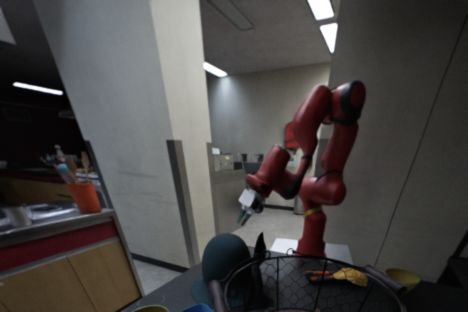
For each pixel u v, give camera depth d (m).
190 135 1.924
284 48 3.418
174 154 1.847
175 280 0.760
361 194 1.393
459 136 1.080
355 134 0.883
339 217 1.522
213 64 4.095
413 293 0.712
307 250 1.102
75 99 2.016
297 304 0.650
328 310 0.628
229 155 3.559
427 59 1.003
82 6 1.563
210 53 3.639
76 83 1.921
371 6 0.996
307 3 2.390
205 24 2.813
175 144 1.806
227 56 3.741
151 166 2.022
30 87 5.888
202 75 1.874
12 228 1.178
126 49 1.580
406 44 1.008
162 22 1.466
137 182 2.205
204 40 3.215
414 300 0.678
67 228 1.389
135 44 1.535
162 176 2.025
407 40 1.000
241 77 4.594
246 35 3.059
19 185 4.678
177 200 2.091
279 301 0.662
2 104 5.990
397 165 1.241
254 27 2.860
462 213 1.223
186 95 1.781
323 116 0.812
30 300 1.302
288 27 2.846
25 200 4.910
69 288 1.473
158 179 2.065
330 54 3.595
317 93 0.777
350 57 1.107
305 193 0.994
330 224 1.574
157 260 2.730
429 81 1.033
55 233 1.327
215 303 0.313
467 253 1.306
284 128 4.722
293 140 4.635
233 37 3.119
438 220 1.287
